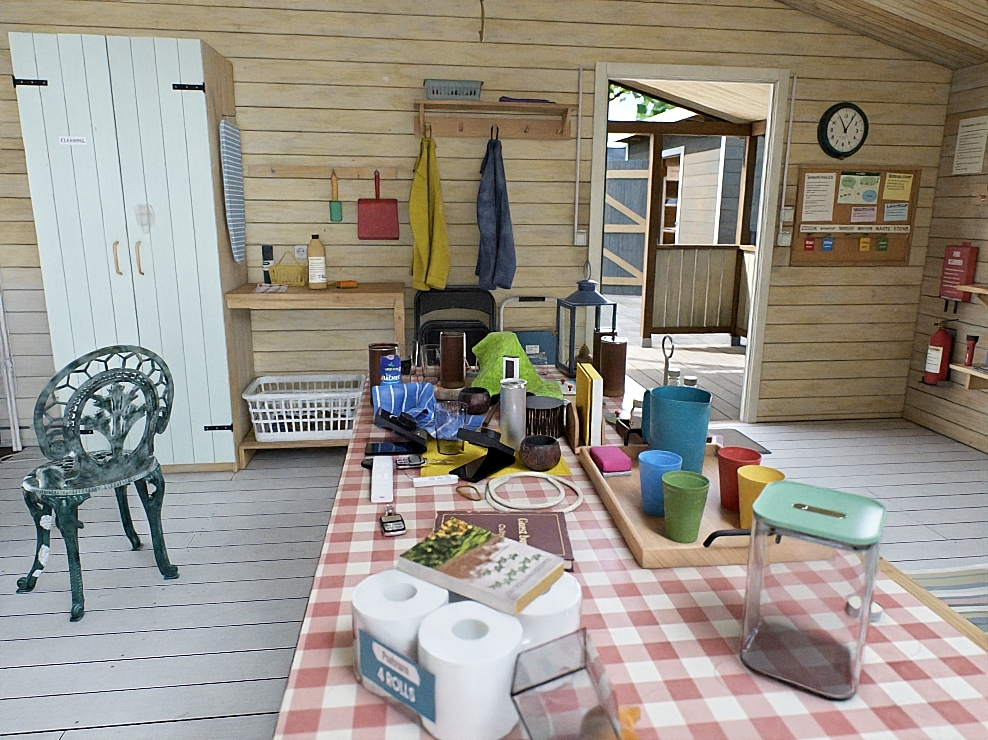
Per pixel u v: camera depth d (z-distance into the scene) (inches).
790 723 28.71
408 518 47.35
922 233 162.65
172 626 84.37
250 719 69.20
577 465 57.46
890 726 28.60
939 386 156.23
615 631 34.87
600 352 78.74
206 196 120.74
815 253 159.79
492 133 142.62
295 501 120.55
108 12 130.89
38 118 114.66
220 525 111.18
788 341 164.41
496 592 29.79
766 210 156.08
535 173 147.94
